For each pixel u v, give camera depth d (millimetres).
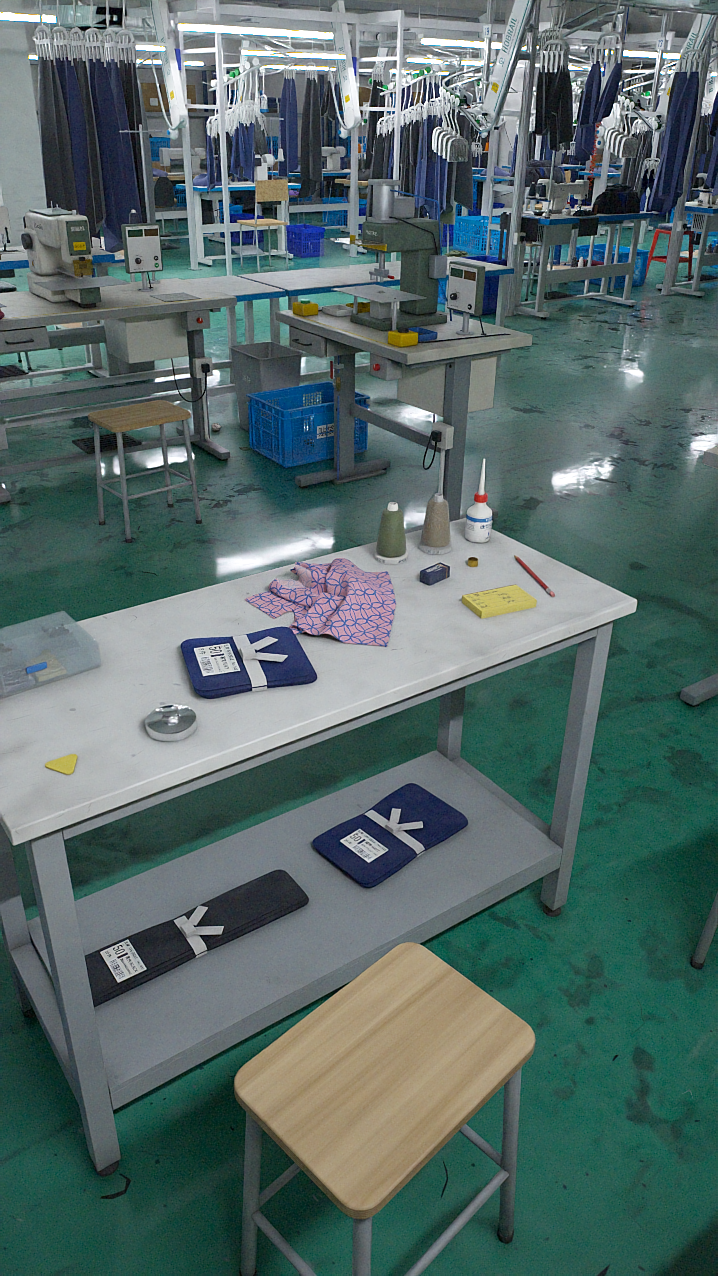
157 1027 1544
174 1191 1513
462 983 1307
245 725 1314
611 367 6377
